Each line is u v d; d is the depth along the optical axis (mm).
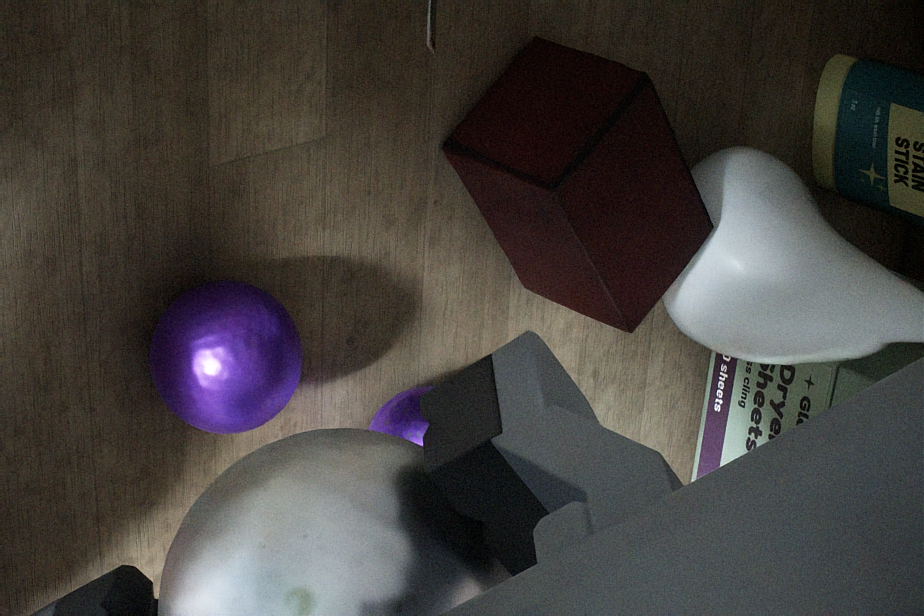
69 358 418
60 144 393
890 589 102
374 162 473
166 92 410
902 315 511
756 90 604
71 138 394
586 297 510
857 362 603
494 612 123
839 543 107
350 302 487
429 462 161
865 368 599
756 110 609
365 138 467
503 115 485
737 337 542
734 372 640
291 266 464
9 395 408
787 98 621
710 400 653
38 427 419
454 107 489
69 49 385
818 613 104
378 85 463
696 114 581
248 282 454
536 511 163
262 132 438
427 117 482
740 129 605
